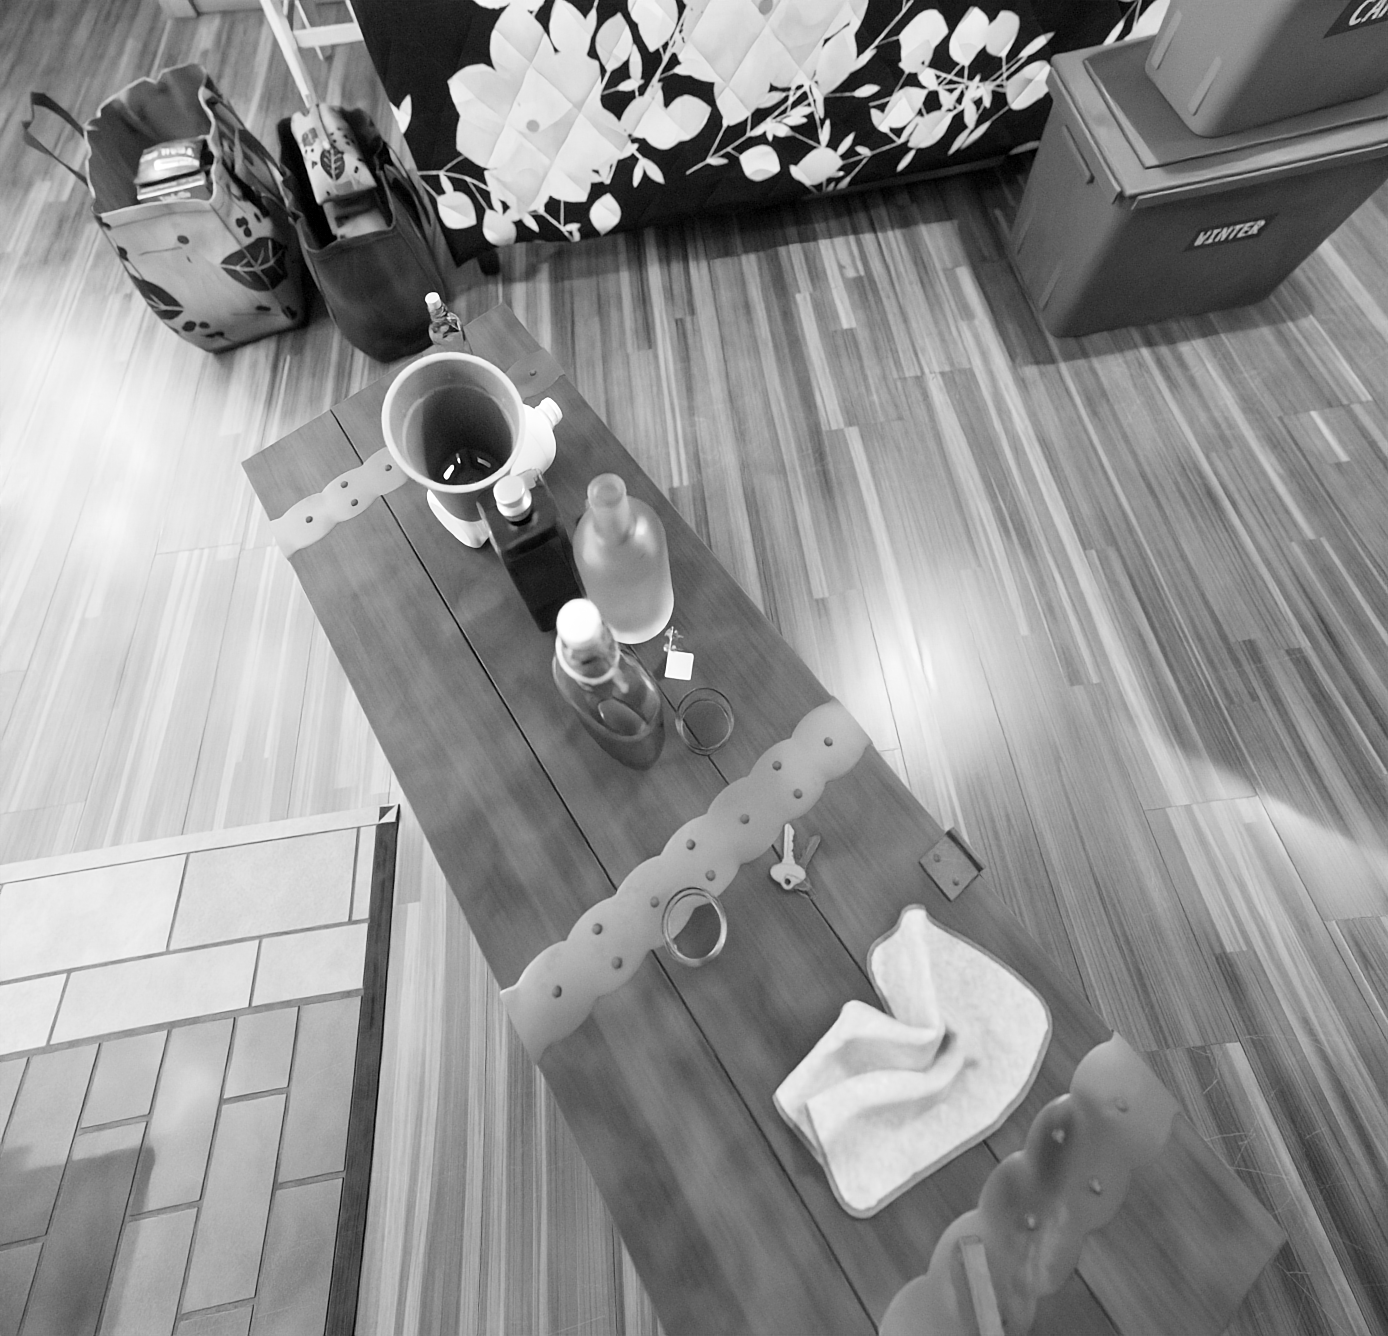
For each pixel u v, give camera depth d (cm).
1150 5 131.1
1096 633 116.0
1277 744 106.7
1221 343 140.5
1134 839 102.0
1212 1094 89.0
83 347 159.4
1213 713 109.2
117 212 129.6
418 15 114.9
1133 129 118.1
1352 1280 81.8
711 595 64.3
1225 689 110.7
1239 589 117.8
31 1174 92.3
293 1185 89.6
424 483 50.4
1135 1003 93.3
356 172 133.5
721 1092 47.7
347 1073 94.2
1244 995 93.2
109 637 127.0
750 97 130.6
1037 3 125.5
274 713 118.7
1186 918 97.3
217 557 133.2
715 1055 48.8
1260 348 139.2
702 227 165.7
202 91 146.2
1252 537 121.8
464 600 65.6
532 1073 93.8
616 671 41.4
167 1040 97.6
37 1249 89.0
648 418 141.5
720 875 53.7
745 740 58.2
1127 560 121.4
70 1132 93.8
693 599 64.2
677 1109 47.5
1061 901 99.0
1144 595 118.4
